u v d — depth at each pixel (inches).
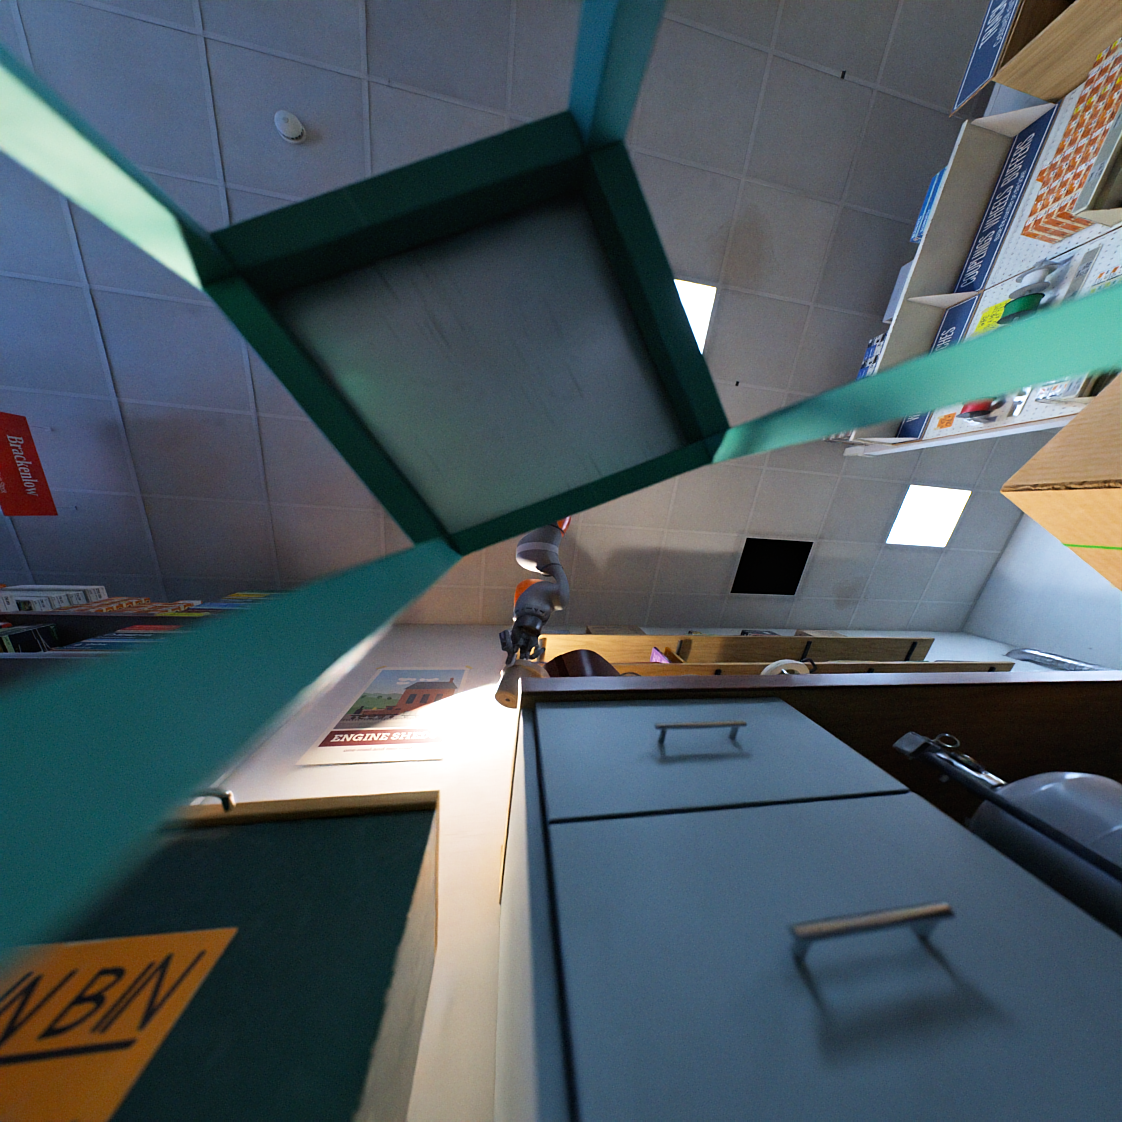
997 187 58.14
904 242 70.73
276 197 54.83
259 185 54.19
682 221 63.92
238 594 57.81
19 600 47.46
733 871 10.51
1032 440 90.89
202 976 9.79
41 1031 8.62
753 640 68.32
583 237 11.54
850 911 9.62
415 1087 16.73
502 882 23.93
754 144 61.86
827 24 58.04
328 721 43.66
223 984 9.69
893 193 67.59
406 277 11.18
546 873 10.54
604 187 10.16
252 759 36.57
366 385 11.97
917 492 90.77
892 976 8.26
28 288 54.07
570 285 11.92
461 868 27.03
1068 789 13.39
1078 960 8.85
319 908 11.65
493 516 14.09
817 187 65.39
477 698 51.38
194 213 54.12
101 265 54.46
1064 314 4.53
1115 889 11.21
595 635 62.47
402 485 11.97
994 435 58.71
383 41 51.26
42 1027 8.68
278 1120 7.65
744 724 16.73
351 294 11.11
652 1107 6.18
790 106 60.85
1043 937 9.32
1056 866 12.32
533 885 10.17
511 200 10.54
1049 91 51.34
